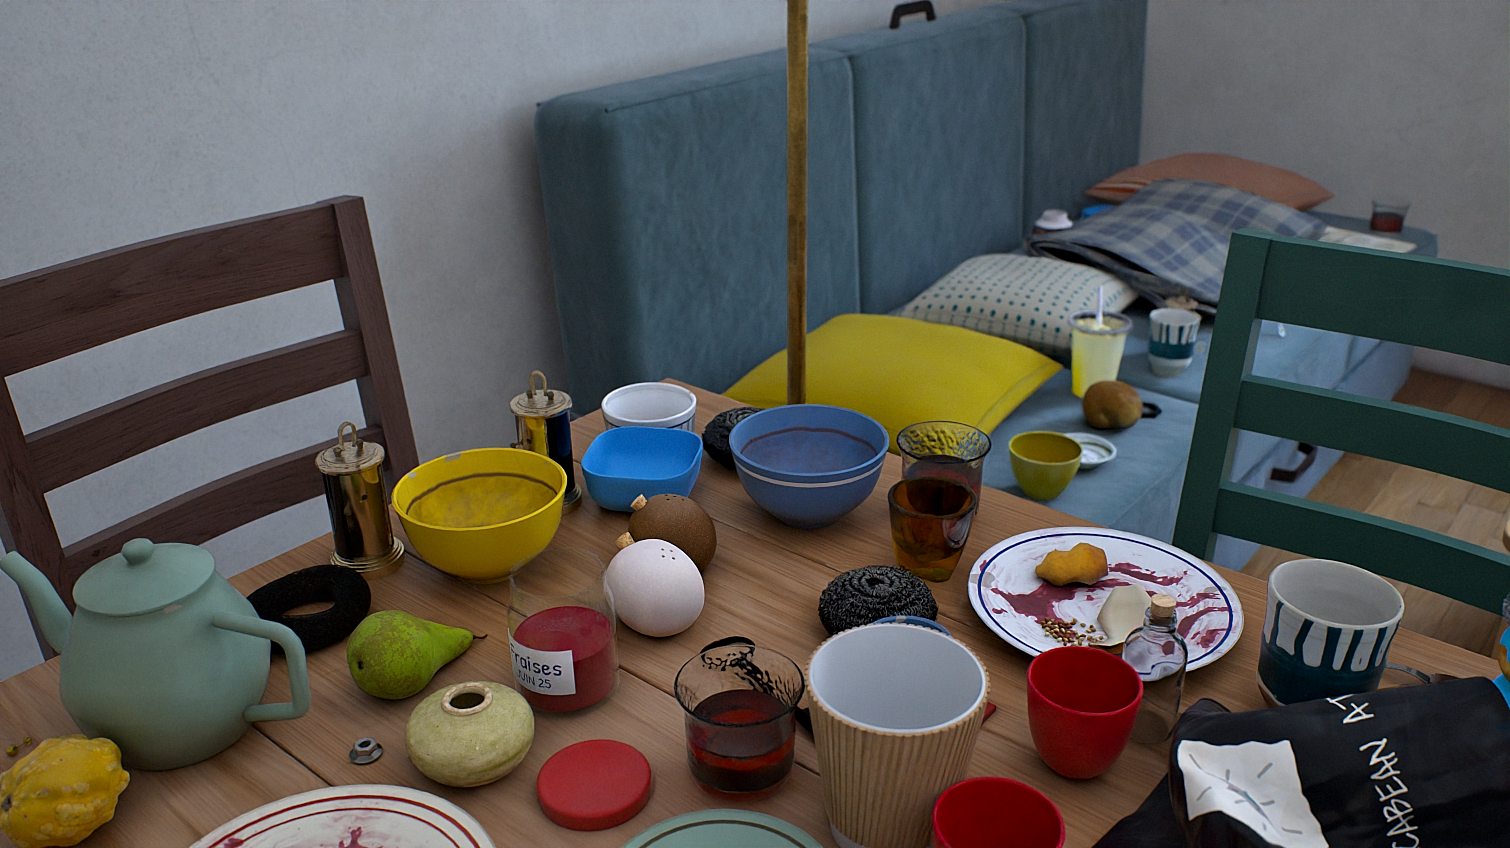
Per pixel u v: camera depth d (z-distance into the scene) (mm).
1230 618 910
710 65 2113
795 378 1454
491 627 940
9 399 1060
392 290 1857
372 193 1785
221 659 783
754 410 1186
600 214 1874
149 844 743
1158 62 3423
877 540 1049
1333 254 1111
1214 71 3335
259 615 909
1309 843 707
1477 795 712
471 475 1047
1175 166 2934
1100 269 2403
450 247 1917
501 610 960
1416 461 1125
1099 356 1998
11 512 1077
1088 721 743
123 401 1157
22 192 1429
